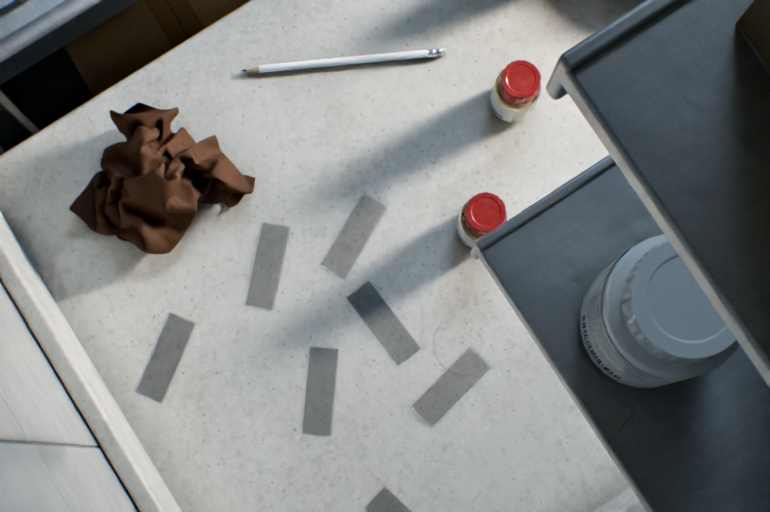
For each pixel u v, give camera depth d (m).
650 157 0.360
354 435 1.139
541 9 1.203
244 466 1.135
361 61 1.188
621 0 1.205
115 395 1.144
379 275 1.162
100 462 1.019
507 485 1.133
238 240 1.167
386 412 1.143
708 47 0.365
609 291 0.584
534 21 1.201
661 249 0.564
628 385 0.659
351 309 1.157
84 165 1.178
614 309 0.581
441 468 1.135
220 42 1.197
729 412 0.657
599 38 0.363
